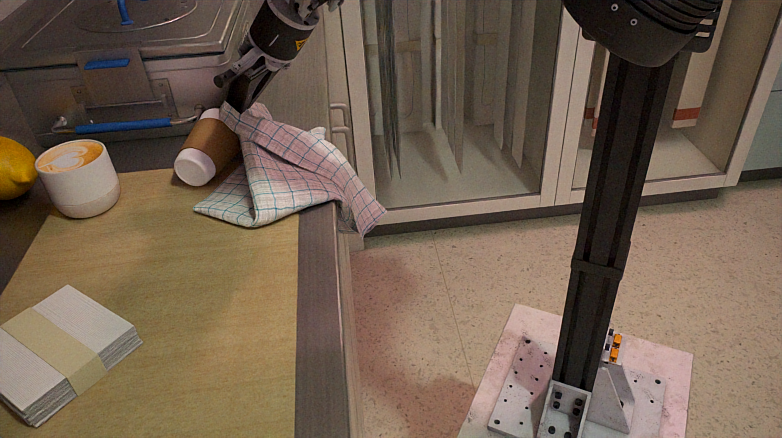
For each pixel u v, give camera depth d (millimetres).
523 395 951
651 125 605
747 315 1699
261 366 494
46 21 844
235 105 697
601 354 817
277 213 642
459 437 907
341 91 1648
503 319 1727
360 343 1678
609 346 820
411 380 1569
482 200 1939
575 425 896
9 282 593
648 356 1014
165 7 864
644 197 2107
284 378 483
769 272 1835
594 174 664
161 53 749
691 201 2145
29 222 675
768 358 1575
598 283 749
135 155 787
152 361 503
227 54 773
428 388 1546
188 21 816
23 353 484
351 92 1650
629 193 669
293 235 633
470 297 1805
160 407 466
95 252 625
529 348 1027
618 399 857
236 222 645
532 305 1767
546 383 967
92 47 736
